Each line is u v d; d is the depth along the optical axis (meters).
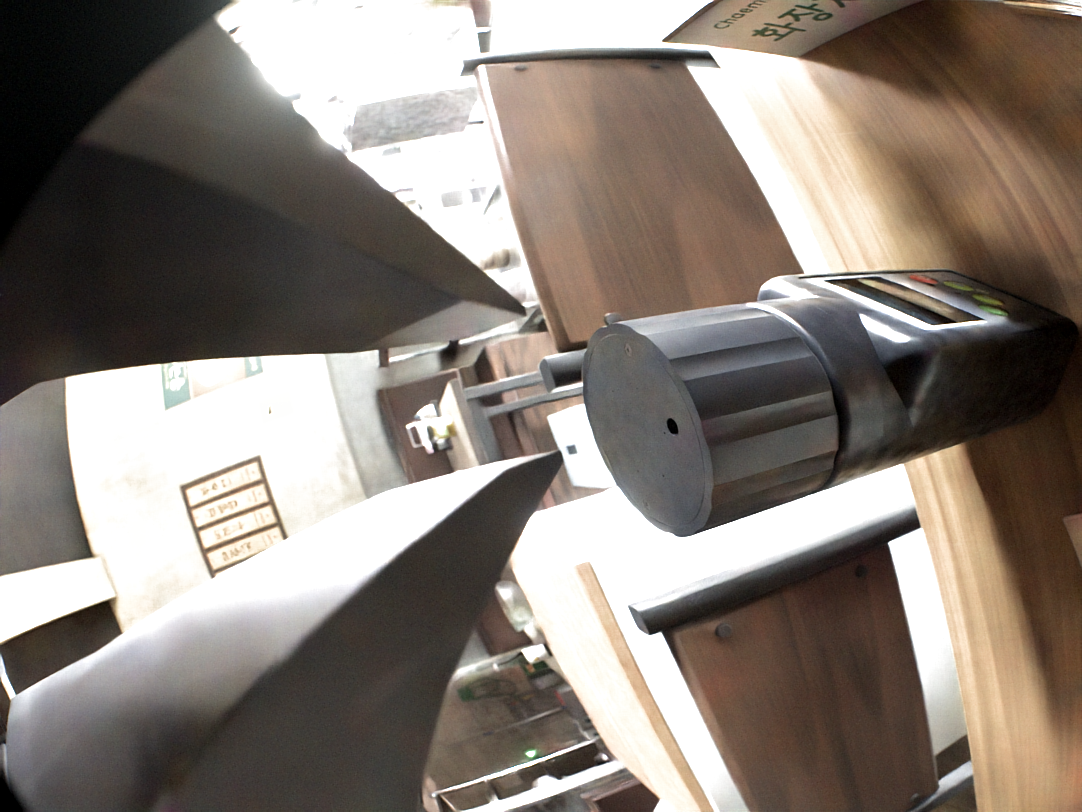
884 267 0.288
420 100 2.081
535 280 0.328
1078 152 0.166
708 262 0.374
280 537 2.194
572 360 0.333
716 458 0.158
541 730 7.161
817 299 0.194
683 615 0.385
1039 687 0.314
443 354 2.560
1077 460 0.247
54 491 1.300
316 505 2.296
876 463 0.200
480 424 1.669
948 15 0.152
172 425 1.890
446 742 6.562
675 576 0.861
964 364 0.185
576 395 2.410
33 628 0.826
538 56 0.310
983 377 0.198
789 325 0.177
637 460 0.196
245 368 2.079
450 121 2.472
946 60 0.177
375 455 2.428
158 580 1.847
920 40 0.176
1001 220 0.219
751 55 0.260
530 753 6.995
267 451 2.169
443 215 2.491
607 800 2.805
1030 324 0.202
